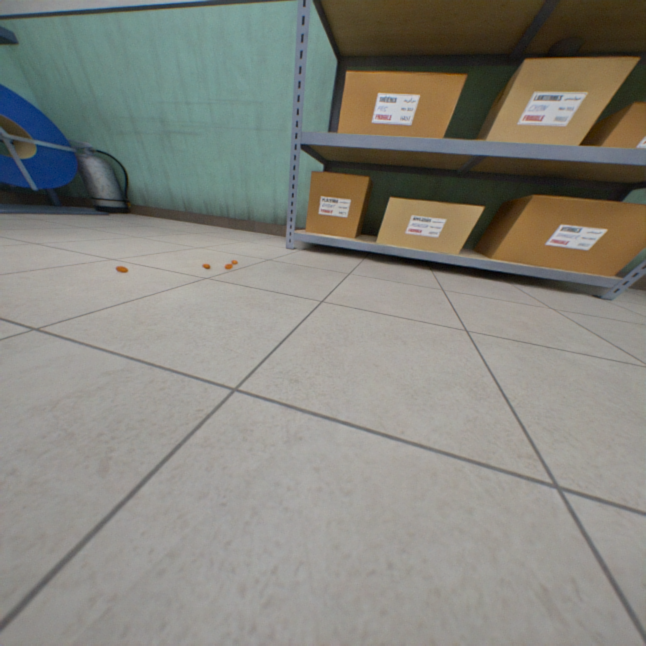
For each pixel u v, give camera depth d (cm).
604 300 79.0
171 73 108.5
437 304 55.0
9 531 12.2
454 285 74.7
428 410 23.5
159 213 158.1
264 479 15.9
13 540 12.0
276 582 11.6
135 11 98.8
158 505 14.0
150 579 11.3
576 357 37.9
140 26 101.4
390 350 33.4
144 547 12.3
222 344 30.1
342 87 94.4
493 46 75.4
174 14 95.9
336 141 74.6
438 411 23.5
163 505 14.0
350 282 64.2
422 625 10.9
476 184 101.3
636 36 65.7
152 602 10.6
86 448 16.5
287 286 54.9
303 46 63.7
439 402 24.7
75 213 127.8
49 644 9.4
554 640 10.9
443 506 15.6
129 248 71.8
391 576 12.3
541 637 11.0
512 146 64.0
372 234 126.7
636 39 66.6
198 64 103.6
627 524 15.9
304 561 12.4
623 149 58.8
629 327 55.2
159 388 22.2
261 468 16.6
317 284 59.0
